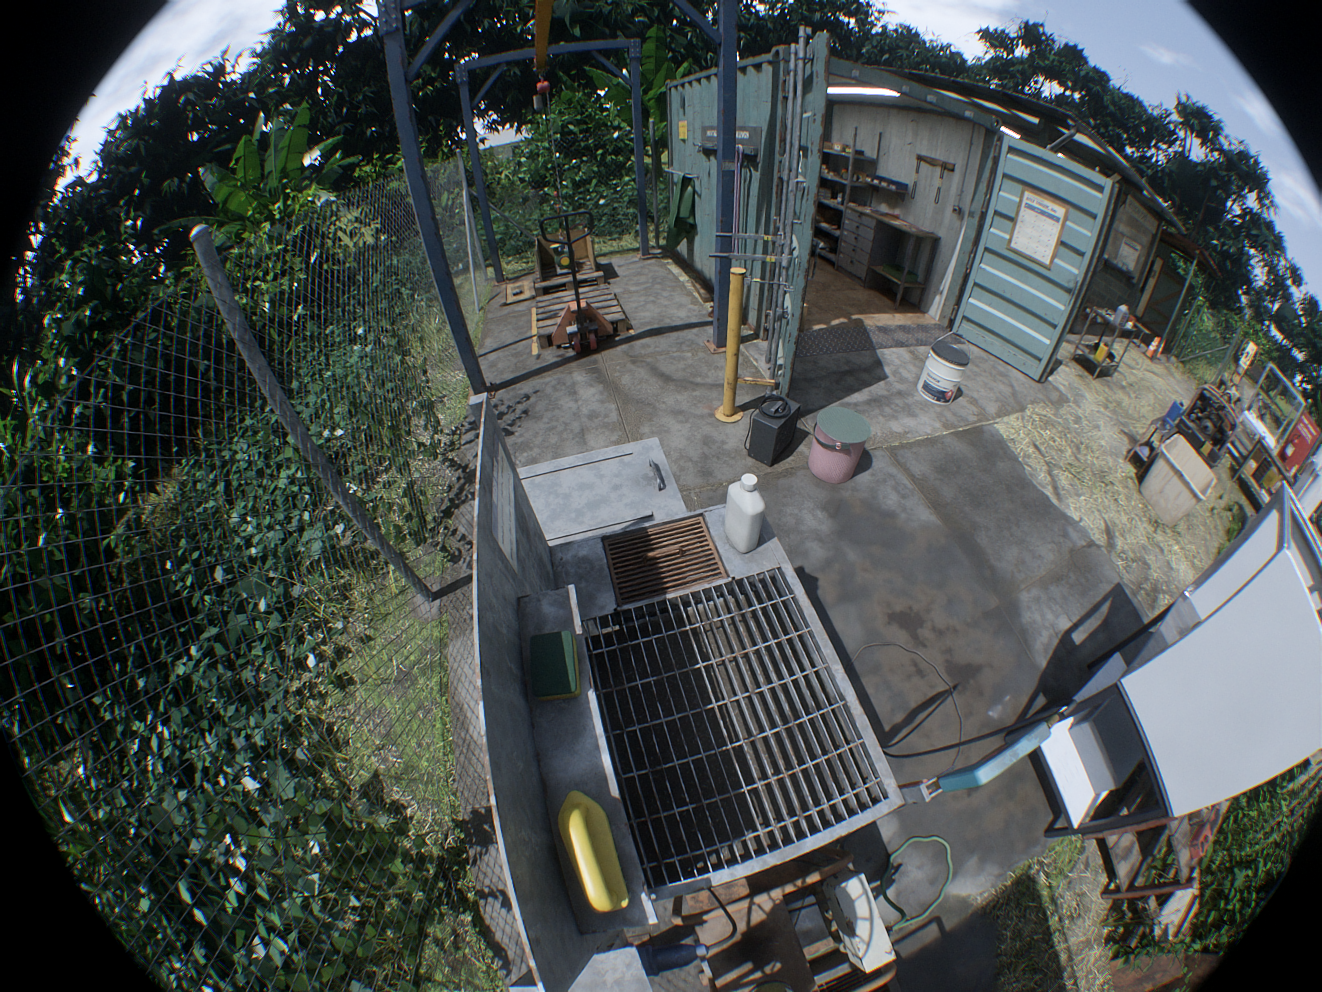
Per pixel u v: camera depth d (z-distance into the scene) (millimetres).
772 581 1953
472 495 2353
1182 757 453
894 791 695
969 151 2543
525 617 631
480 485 595
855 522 2165
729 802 771
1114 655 1269
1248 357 1492
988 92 2411
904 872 1049
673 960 420
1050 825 1004
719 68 1731
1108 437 2735
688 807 715
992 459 2491
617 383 3059
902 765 1344
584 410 2851
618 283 4490
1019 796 1141
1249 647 307
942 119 2633
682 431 2674
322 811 700
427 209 1899
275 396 905
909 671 1610
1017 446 2589
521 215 4535
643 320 3773
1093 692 1185
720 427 2694
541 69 2687
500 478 735
